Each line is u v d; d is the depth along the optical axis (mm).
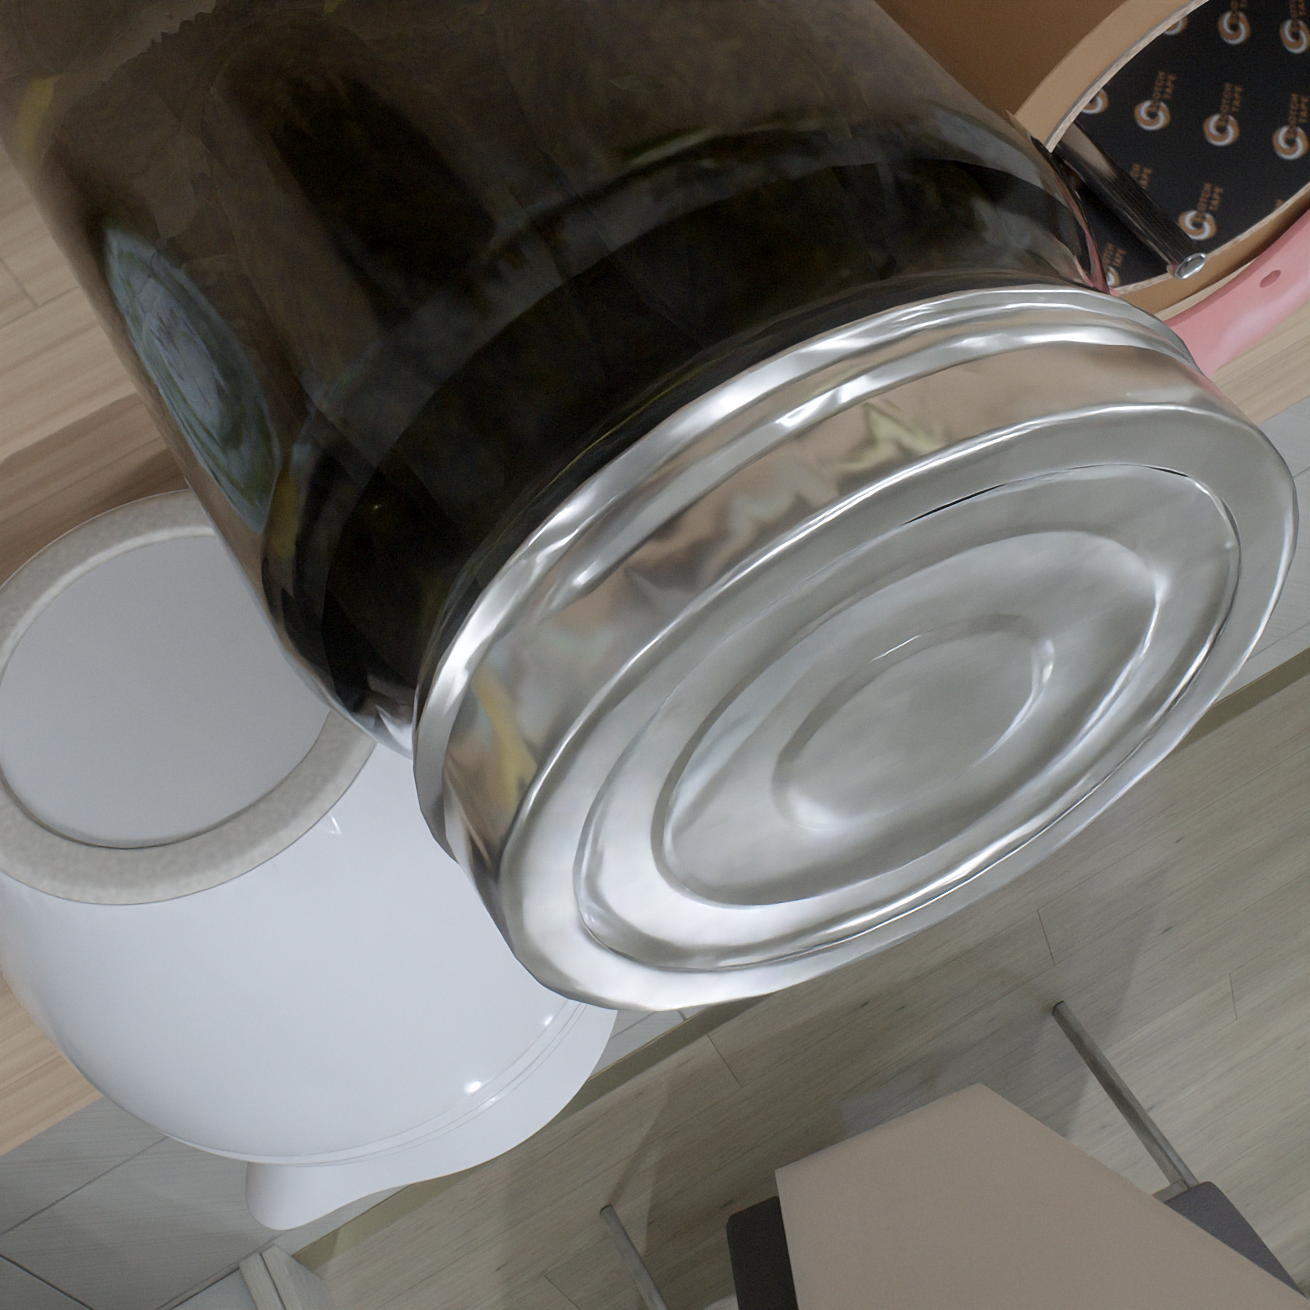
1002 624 229
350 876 355
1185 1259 59
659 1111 2838
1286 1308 56
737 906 243
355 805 352
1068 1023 3179
